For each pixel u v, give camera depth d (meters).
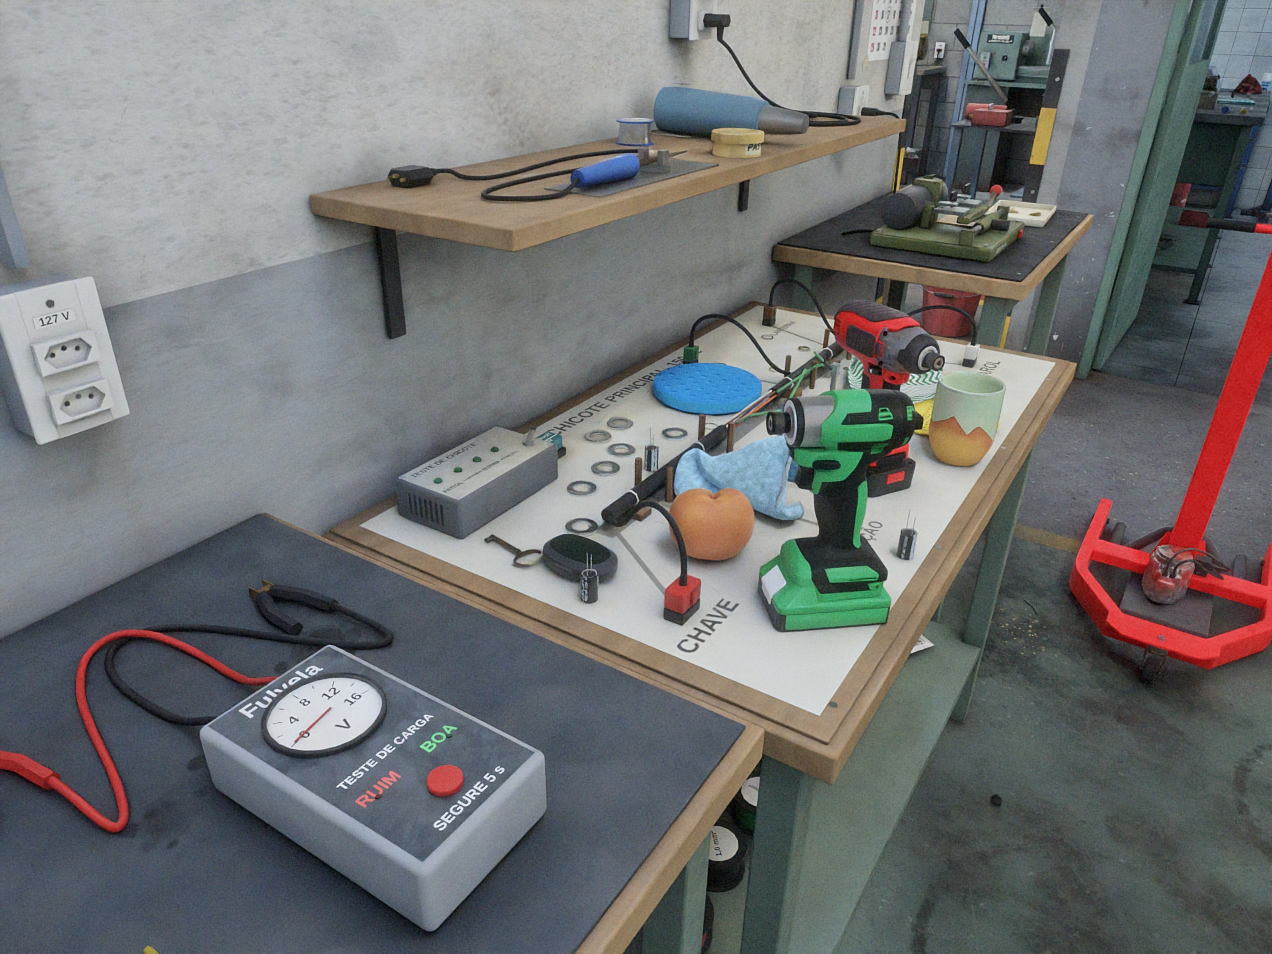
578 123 1.217
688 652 0.842
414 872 0.489
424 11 0.950
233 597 0.805
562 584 0.936
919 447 1.239
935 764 1.807
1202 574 2.254
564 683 0.711
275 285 0.888
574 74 1.183
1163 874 1.586
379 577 0.836
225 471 0.898
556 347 1.315
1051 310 2.259
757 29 1.560
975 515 1.085
